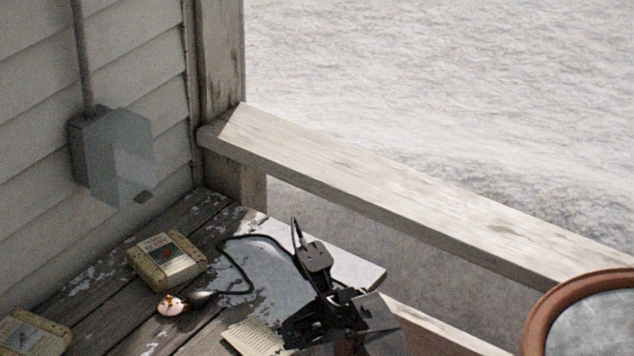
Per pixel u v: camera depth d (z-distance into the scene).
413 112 3.110
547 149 2.926
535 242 1.723
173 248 1.865
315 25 3.660
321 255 1.438
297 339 1.419
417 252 2.383
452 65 3.426
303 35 3.606
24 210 1.693
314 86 3.290
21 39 1.552
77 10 1.592
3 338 1.623
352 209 1.844
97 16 1.691
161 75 1.877
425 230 1.760
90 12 1.658
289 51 3.514
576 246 1.716
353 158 1.924
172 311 1.761
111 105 1.788
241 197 2.062
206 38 1.915
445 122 3.059
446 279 2.319
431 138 2.830
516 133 3.018
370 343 1.306
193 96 1.979
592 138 3.043
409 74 3.370
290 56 3.481
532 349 1.415
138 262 1.833
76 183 1.780
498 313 2.238
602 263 1.680
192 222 1.982
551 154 2.894
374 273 1.863
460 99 3.235
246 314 1.771
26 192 1.686
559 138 3.014
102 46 1.717
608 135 3.068
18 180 1.666
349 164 1.908
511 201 2.349
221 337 1.723
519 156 2.744
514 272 1.685
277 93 3.233
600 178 2.516
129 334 1.735
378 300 1.354
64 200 1.784
